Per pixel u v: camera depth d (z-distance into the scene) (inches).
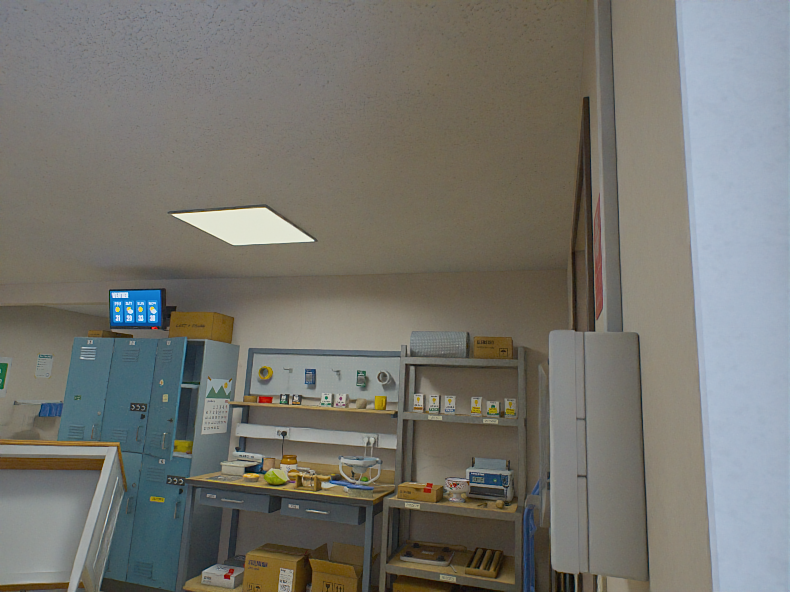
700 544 11.27
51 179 94.63
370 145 75.69
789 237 11.32
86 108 69.35
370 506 118.96
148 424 148.07
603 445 18.87
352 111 66.82
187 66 59.13
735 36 12.49
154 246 137.14
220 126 72.35
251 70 59.28
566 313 137.03
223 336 158.60
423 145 74.90
